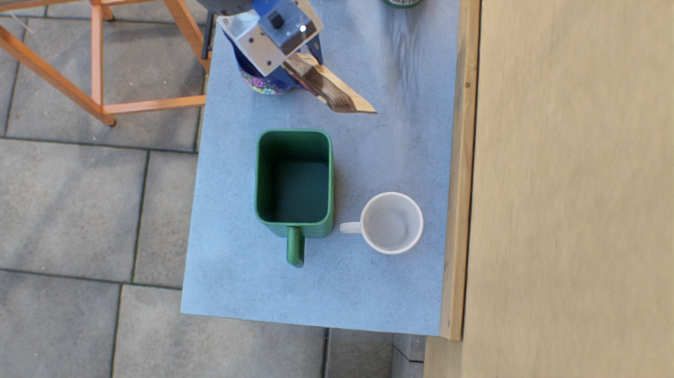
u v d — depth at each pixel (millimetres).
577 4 536
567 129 542
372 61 1100
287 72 835
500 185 785
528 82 687
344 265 1047
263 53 767
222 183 1067
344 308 1036
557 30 591
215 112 1085
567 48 557
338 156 1074
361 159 1074
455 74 1097
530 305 607
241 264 1046
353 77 1095
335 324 1032
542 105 626
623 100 425
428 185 1067
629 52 419
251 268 1046
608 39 459
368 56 1101
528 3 710
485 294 814
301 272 1045
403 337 1543
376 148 1077
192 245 1051
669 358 330
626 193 409
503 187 768
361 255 1049
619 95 432
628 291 392
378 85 1093
